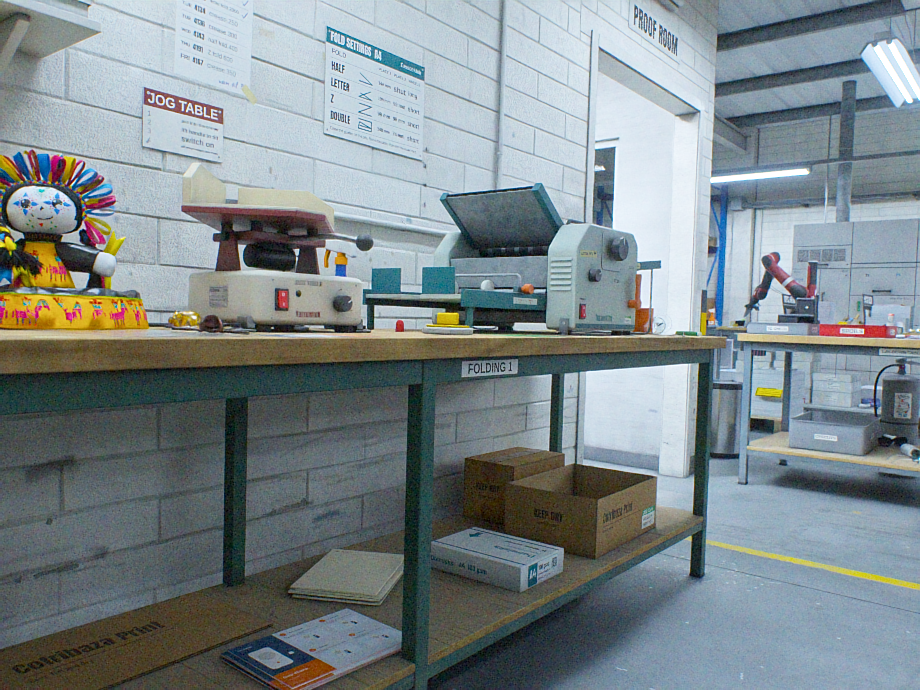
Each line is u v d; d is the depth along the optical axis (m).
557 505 2.168
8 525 1.526
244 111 1.913
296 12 2.025
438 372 1.454
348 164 2.199
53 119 1.554
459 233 2.286
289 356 1.128
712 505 3.695
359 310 1.560
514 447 2.745
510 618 1.692
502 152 2.756
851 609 2.374
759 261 10.913
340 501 2.243
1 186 1.246
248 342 1.069
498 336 1.628
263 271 1.376
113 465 1.691
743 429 4.197
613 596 2.425
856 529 3.330
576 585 1.926
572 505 2.139
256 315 1.372
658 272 4.518
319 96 2.101
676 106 4.152
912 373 8.000
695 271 4.302
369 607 1.709
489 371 1.585
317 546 2.178
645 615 2.275
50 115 1.549
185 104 1.780
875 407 4.635
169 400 1.014
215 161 1.852
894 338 3.901
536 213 2.063
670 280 4.367
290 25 2.011
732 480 4.311
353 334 1.429
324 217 1.448
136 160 1.698
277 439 2.046
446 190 2.554
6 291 1.100
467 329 1.642
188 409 1.831
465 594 1.807
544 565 1.912
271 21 1.966
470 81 2.625
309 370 1.202
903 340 3.678
